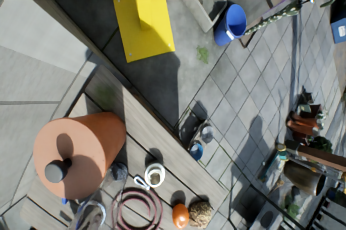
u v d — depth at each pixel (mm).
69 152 137
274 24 1120
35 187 254
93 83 262
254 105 1180
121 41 809
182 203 365
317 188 1189
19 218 760
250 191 1346
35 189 254
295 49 1245
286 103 1310
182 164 346
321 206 1979
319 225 1925
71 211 284
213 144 1113
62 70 227
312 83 1414
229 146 1165
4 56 117
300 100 1348
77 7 711
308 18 1253
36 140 127
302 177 1202
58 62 207
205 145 917
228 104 1096
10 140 185
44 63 181
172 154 334
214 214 1249
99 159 149
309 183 1128
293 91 1319
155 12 827
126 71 844
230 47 1025
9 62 126
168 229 366
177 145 334
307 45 1298
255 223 1109
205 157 1110
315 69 1399
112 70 440
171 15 868
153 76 896
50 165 111
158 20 839
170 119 974
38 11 129
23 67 149
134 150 306
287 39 1192
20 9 109
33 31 137
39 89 198
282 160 1328
